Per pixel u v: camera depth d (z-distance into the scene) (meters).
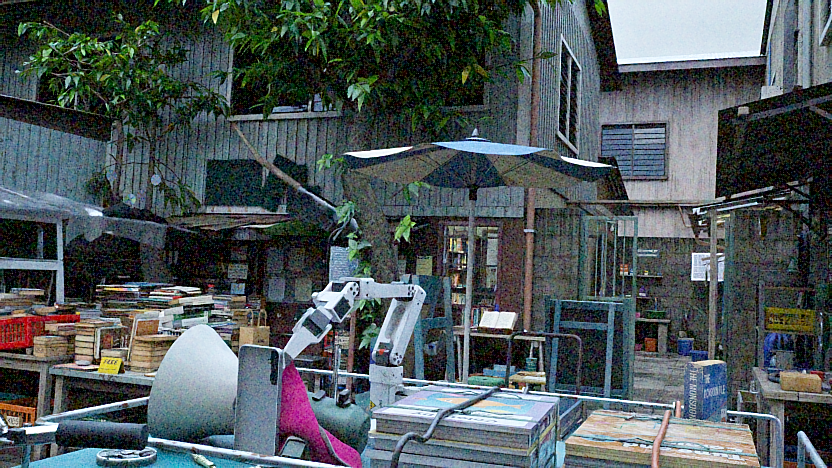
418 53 6.840
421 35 6.676
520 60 7.638
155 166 8.706
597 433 0.955
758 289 6.030
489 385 5.395
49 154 7.421
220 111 8.694
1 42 10.359
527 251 7.395
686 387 1.119
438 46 6.794
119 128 8.371
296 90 7.657
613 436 0.940
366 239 6.654
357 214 6.703
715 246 7.900
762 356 5.515
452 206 7.827
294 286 8.561
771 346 6.071
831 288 4.029
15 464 4.441
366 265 6.628
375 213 6.667
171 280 7.651
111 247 7.265
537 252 7.465
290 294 8.572
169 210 9.129
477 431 0.936
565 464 0.890
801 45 8.114
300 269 8.547
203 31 9.139
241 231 7.808
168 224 8.037
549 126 8.530
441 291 7.809
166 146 9.205
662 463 0.846
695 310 14.308
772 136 4.029
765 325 5.551
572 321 4.923
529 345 7.340
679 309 14.413
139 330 4.628
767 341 6.123
